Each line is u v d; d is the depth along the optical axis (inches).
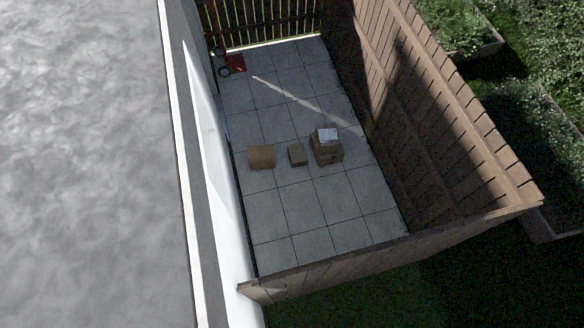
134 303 22.95
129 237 25.15
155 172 27.79
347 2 142.43
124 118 30.43
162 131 29.77
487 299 124.05
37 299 23.08
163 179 27.49
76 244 24.89
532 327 119.60
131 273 23.90
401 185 130.65
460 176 94.05
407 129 117.65
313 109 166.77
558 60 162.26
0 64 33.51
